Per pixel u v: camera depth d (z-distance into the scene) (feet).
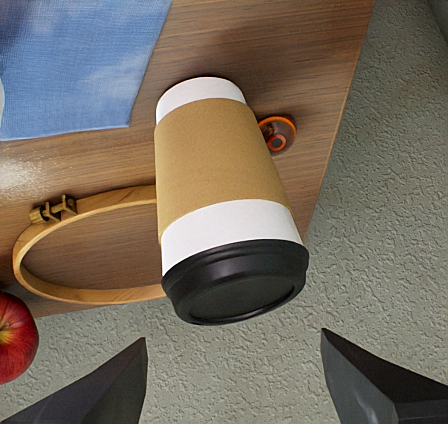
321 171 1.491
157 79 1.097
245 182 0.993
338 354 0.730
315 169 1.478
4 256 1.559
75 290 1.810
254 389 2.079
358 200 2.354
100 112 1.136
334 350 0.743
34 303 1.854
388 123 2.488
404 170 2.407
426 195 2.368
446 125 2.491
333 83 1.201
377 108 2.514
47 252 1.585
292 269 0.971
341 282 2.229
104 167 1.304
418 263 2.261
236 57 1.086
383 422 0.607
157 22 0.968
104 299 1.849
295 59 1.119
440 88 2.561
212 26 1.009
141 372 0.772
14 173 1.258
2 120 1.092
